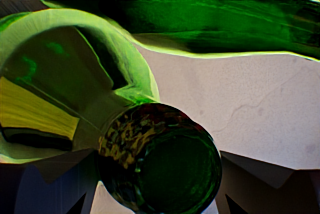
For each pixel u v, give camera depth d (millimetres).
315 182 93
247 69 1665
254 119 1759
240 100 1690
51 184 111
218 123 1662
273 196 112
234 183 140
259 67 1694
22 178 92
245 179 131
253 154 1812
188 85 1539
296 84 1833
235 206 145
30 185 96
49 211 110
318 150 2037
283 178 121
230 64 1613
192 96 1562
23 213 93
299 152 1967
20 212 91
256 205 122
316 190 92
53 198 113
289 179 103
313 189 92
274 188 111
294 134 1915
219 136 1684
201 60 1539
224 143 1708
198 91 1570
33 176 98
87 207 150
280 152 1899
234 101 1675
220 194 154
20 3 485
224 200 150
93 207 1470
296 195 100
